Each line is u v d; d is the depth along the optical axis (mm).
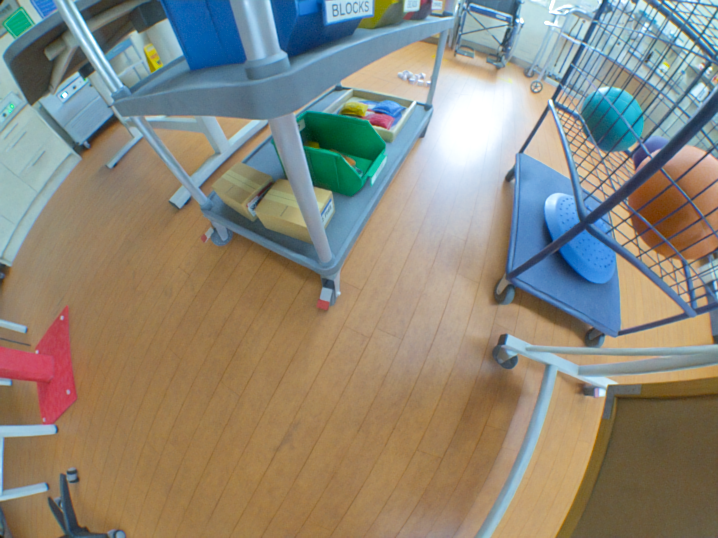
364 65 188
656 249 202
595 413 408
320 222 310
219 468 384
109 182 864
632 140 257
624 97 218
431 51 1573
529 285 465
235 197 438
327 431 445
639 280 588
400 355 520
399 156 567
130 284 588
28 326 457
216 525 303
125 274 604
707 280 513
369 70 1233
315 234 327
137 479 318
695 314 168
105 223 719
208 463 386
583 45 247
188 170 817
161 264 620
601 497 139
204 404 453
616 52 767
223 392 471
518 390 469
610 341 498
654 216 180
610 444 192
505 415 445
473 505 347
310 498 369
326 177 488
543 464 371
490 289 586
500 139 898
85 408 378
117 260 630
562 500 306
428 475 394
